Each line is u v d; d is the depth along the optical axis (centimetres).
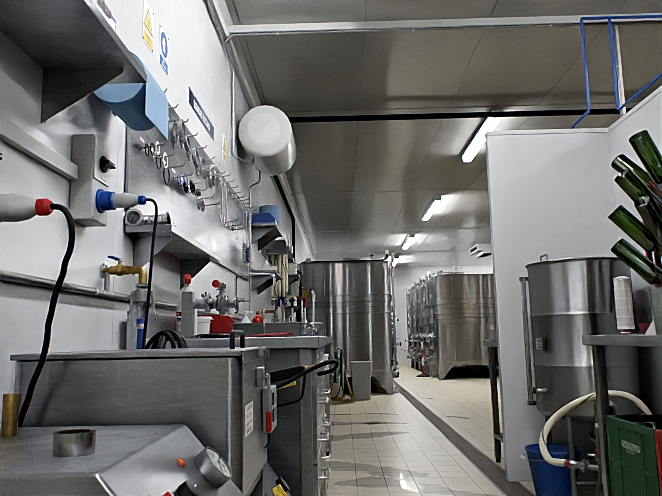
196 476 99.0
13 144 141.2
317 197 927.7
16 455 85.5
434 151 707.8
